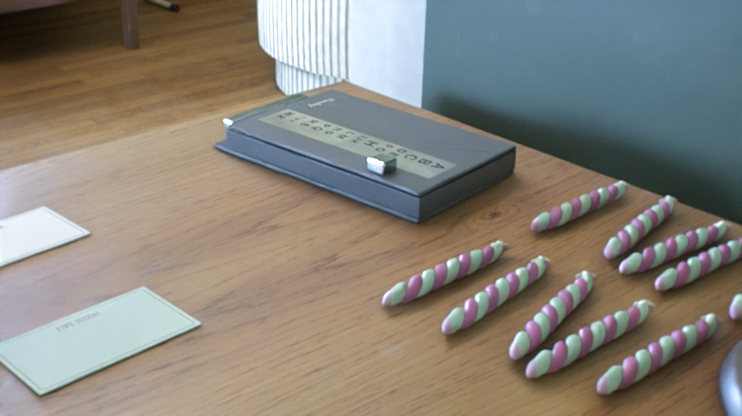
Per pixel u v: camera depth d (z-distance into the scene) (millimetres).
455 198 652
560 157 825
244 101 3109
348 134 702
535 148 842
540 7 799
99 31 3770
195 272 567
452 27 873
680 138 739
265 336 509
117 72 3335
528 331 502
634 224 614
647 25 734
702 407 464
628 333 520
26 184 668
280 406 457
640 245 610
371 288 556
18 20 3882
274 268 573
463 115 891
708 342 514
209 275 564
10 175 680
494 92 858
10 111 2981
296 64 2949
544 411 459
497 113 862
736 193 718
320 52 2874
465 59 872
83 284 552
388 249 598
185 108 3040
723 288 565
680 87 728
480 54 858
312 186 676
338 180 660
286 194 664
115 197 653
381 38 2246
